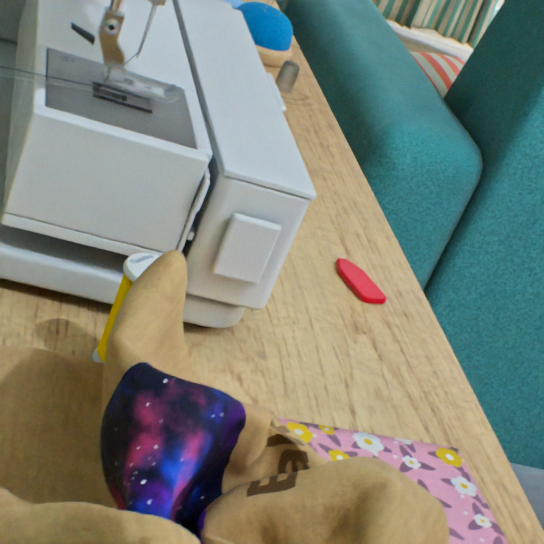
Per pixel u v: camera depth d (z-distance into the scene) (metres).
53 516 0.312
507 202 1.500
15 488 0.405
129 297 0.403
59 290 0.524
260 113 0.572
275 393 0.532
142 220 0.509
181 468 0.359
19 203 0.496
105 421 0.378
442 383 0.599
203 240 0.515
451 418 0.571
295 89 0.931
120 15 0.498
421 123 1.478
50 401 0.448
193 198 0.506
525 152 1.460
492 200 1.496
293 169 0.524
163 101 0.518
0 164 0.577
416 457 0.528
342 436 0.520
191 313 0.540
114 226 0.509
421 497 0.375
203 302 0.538
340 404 0.544
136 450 0.360
